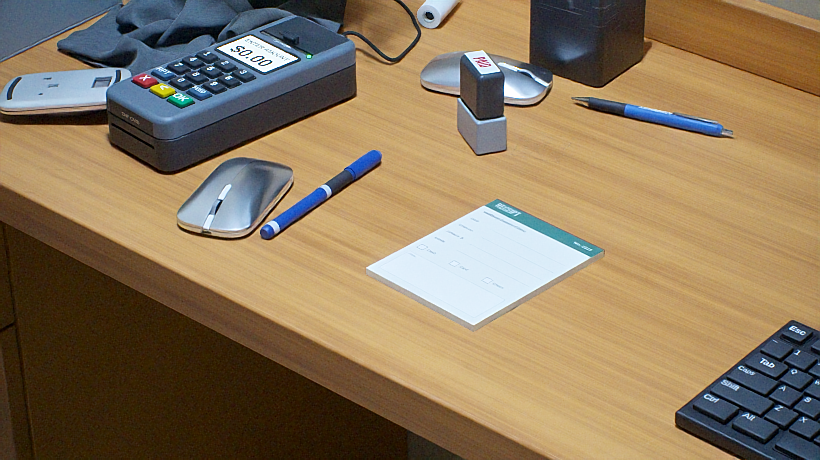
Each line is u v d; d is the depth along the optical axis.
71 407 1.893
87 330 1.874
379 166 1.652
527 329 1.449
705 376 1.398
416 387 1.391
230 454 2.100
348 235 1.561
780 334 1.408
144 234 1.565
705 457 1.321
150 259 1.537
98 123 1.719
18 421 1.847
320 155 1.668
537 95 1.734
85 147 1.683
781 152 1.665
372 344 1.435
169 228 1.572
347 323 1.458
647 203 1.598
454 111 1.731
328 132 1.701
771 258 1.527
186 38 1.841
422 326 1.454
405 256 1.523
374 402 1.424
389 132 1.700
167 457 2.024
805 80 1.750
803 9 1.748
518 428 1.350
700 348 1.427
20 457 1.865
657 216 1.581
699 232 1.560
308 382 2.161
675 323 1.454
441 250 1.529
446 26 1.873
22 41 1.830
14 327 1.803
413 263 1.514
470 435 1.369
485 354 1.423
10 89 1.732
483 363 1.414
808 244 1.543
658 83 1.772
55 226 1.606
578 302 1.478
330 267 1.522
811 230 1.561
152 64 1.789
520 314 1.466
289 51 1.718
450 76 1.751
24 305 1.802
